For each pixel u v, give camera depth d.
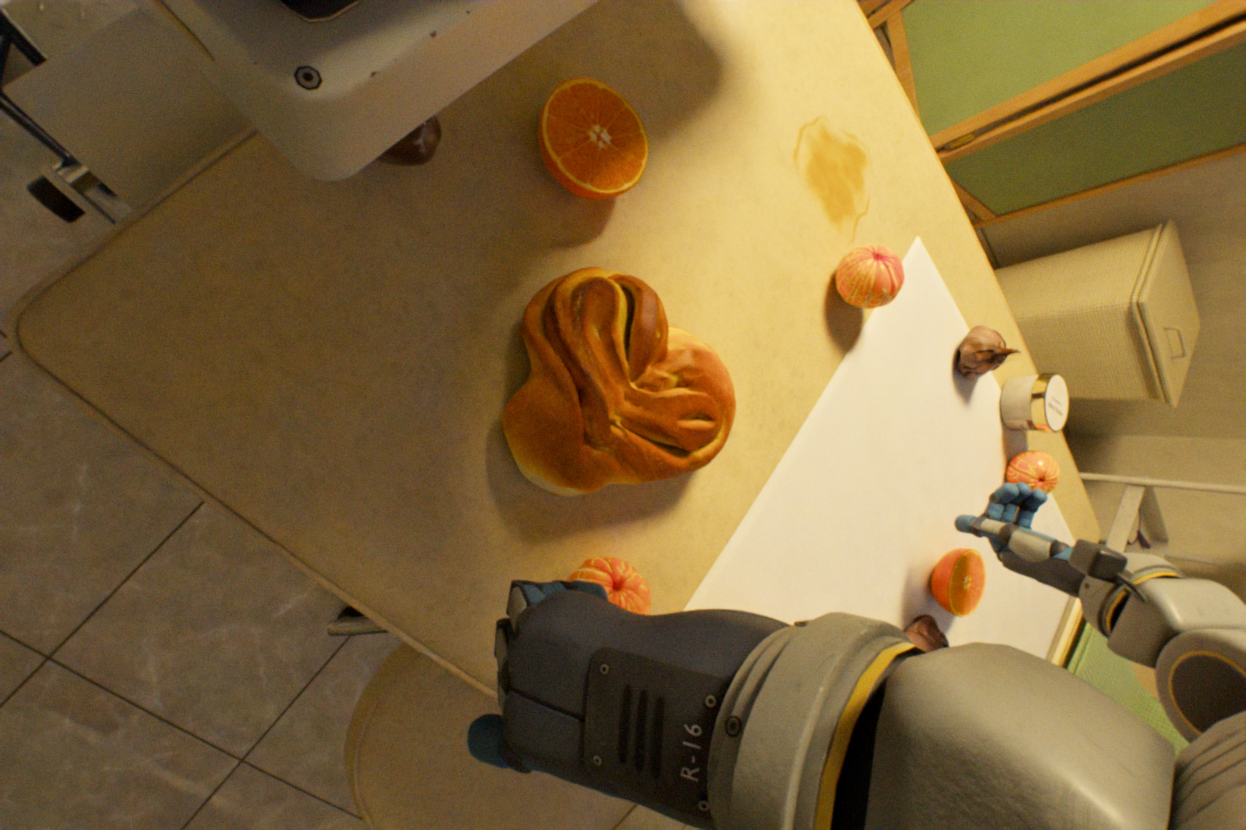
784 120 0.404
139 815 0.723
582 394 0.284
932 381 0.505
